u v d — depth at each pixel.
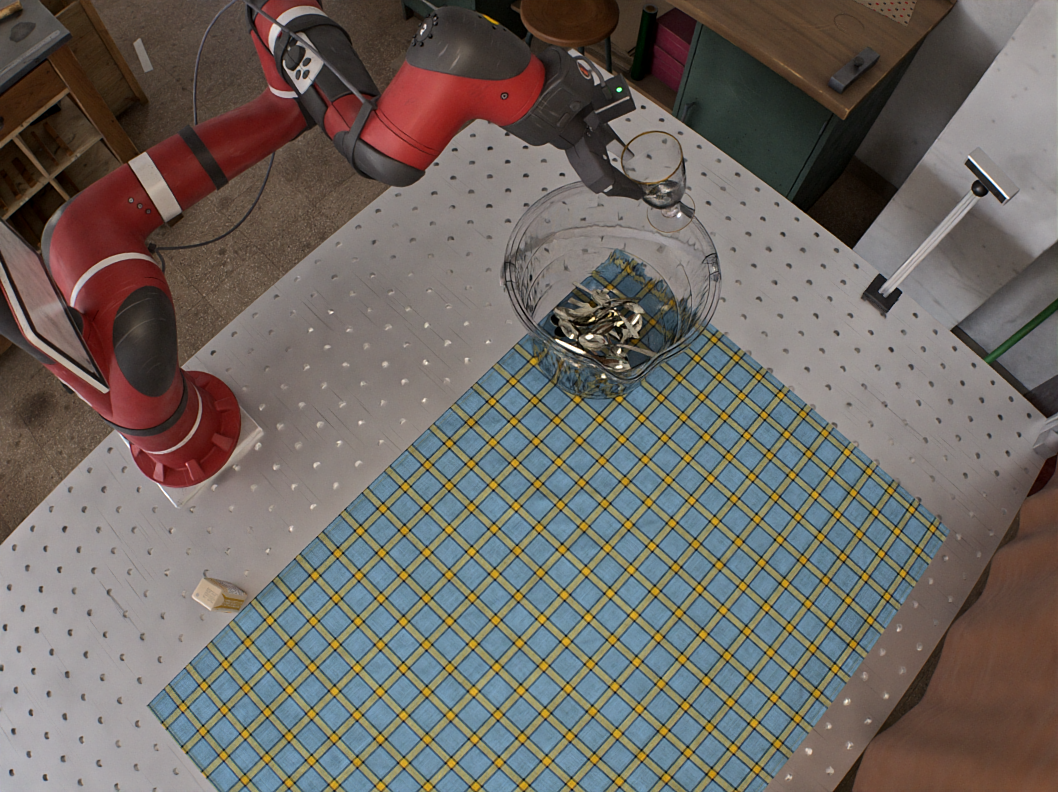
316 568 1.096
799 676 1.051
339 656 1.051
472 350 1.230
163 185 0.920
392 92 0.661
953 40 1.797
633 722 1.027
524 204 1.340
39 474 2.037
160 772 0.976
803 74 1.546
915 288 1.814
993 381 1.236
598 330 1.211
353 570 1.097
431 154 0.699
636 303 1.237
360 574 1.095
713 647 1.067
